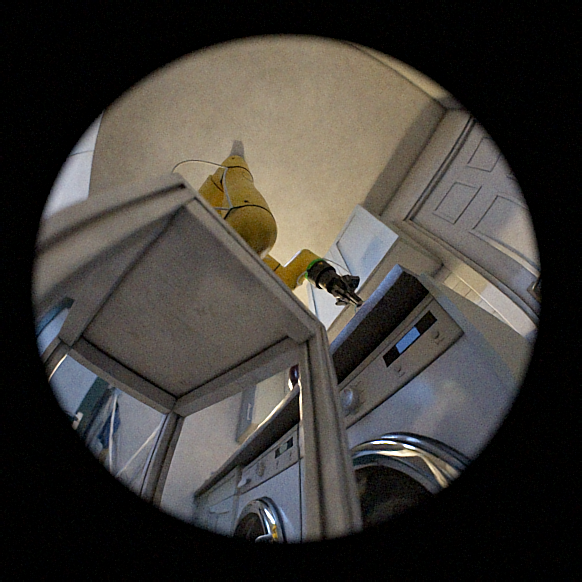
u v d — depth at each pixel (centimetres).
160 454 41.8
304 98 142.2
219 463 194.4
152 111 143.6
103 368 42.6
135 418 190.8
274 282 33.6
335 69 131.0
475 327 29.9
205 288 35.3
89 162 124.2
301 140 157.5
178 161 164.4
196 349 43.1
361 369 55.0
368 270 113.2
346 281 72.2
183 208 24.9
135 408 197.6
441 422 31.5
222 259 28.4
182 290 35.5
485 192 97.4
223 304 37.0
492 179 94.4
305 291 229.9
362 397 50.2
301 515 51.0
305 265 84.9
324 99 142.3
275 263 87.9
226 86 137.4
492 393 26.1
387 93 137.8
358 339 55.0
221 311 37.8
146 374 48.2
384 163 164.6
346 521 16.0
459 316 33.1
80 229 12.8
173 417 49.1
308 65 130.1
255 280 30.0
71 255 10.9
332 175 170.6
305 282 224.0
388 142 156.3
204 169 168.2
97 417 163.2
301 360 33.7
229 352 43.4
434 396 34.6
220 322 39.2
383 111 144.8
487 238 90.0
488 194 95.4
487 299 78.4
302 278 89.5
